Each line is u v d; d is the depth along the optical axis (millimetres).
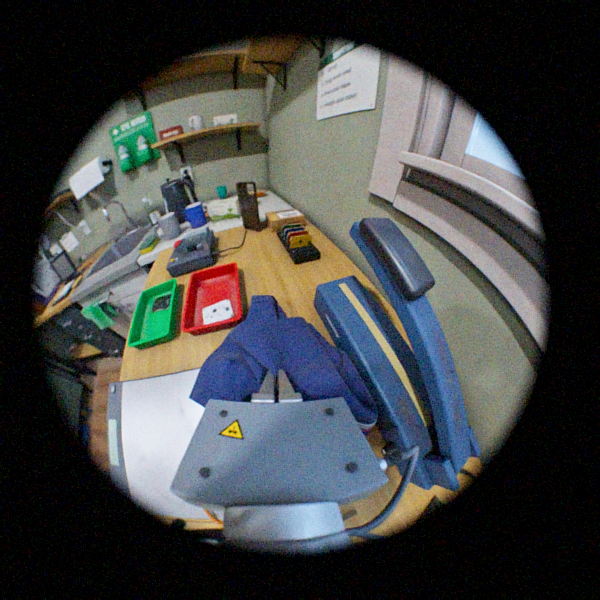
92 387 599
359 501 74
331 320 213
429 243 177
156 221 605
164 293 296
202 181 745
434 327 98
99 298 409
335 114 207
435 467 50
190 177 679
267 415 89
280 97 343
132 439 78
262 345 177
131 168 421
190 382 148
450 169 78
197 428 67
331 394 129
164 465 72
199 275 308
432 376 84
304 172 462
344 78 118
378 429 141
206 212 670
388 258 108
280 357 181
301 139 383
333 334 218
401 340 168
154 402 121
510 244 58
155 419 107
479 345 114
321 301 231
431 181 131
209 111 420
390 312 270
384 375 141
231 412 88
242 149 686
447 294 166
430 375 86
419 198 153
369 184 245
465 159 79
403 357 153
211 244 374
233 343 209
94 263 463
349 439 67
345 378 164
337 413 91
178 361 203
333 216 410
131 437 80
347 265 362
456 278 146
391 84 69
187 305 246
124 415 95
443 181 114
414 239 202
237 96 400
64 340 534
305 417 89
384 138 149
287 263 363
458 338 151
